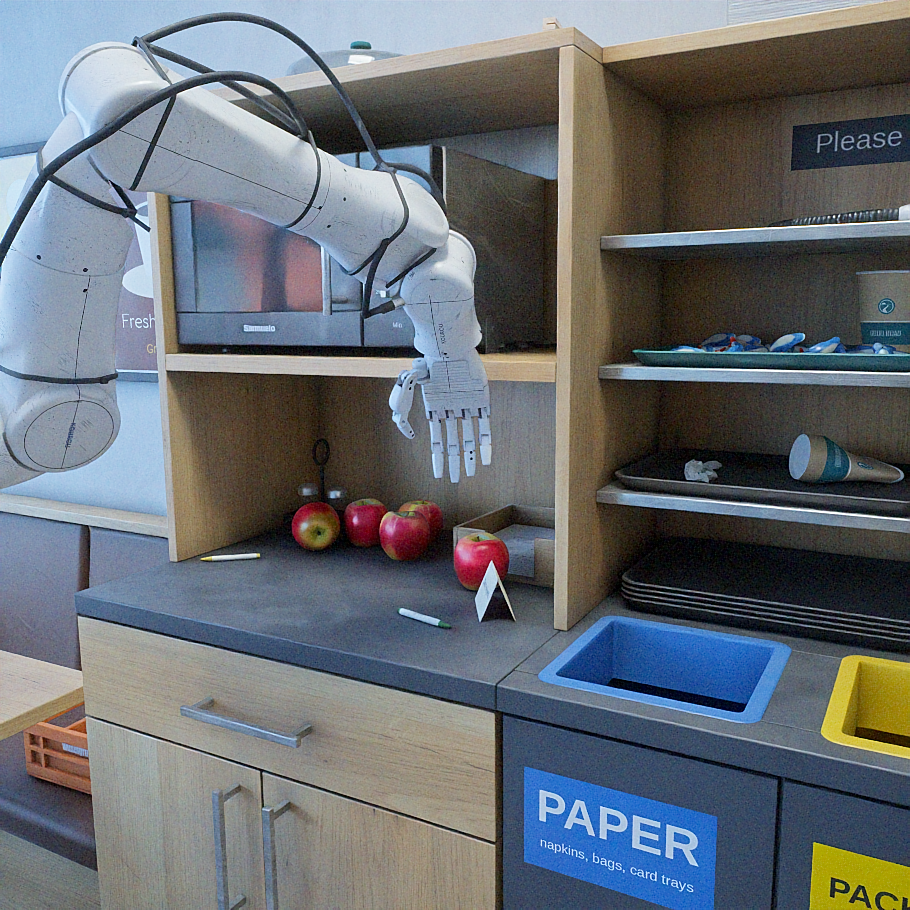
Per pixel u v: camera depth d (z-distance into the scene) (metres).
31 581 2.136
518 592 1.236
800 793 0.793
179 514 1.396
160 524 1.891
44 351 0.733
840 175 1.203
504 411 1.503
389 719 1.010
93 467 2.072
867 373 0.965
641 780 0.867
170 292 1.349
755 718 0.844
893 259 1.187
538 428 1.477
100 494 2.074
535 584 1.267
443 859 1.001
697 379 1.055
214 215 1.295
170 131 0.680
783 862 0.810
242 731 1.071
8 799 1.629
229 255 1.292
